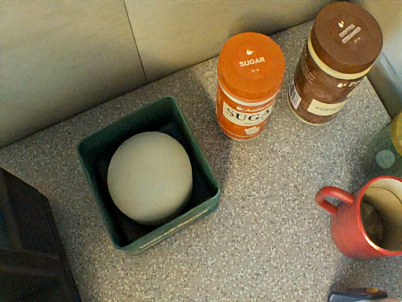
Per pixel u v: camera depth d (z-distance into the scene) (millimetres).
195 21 453
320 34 370
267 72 380
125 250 384
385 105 565
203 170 455
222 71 381
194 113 509
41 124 500
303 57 417
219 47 529
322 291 427
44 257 370
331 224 446
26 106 451
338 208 436
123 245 423
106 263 445
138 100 517
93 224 461
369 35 370
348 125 498
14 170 487
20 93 424
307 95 443
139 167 424
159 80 527
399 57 493
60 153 494
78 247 452
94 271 442
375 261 437
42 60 394
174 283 436
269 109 425
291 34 549
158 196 414
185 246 450
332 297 411
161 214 413
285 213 460
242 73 380
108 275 440
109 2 365
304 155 485
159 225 456
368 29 373
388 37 500
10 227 331
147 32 433
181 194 419
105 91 502
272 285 432
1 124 458
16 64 380
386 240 425
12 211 339
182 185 421
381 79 552
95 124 507
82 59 423
